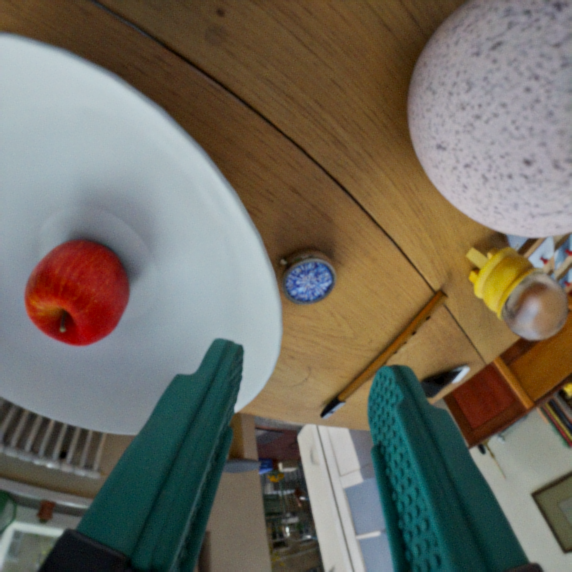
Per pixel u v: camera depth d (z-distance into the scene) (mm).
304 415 414
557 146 52
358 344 299
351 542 1331
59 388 181
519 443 1218
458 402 1447
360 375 345
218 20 92
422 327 306
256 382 167
